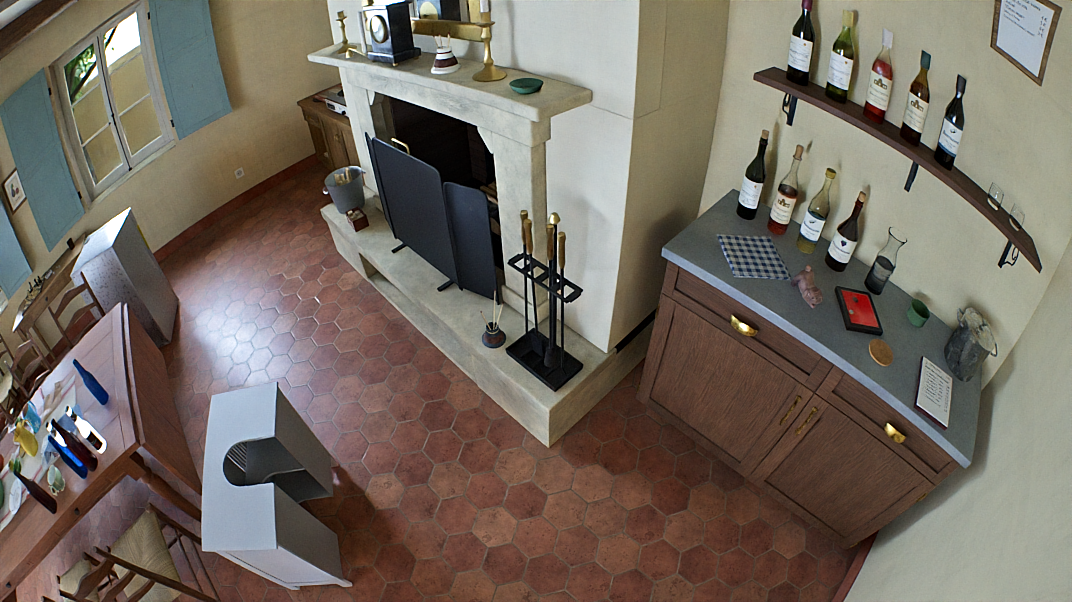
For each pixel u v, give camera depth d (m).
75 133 1.790
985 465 0.684
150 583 0.806
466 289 1.997
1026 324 0.692
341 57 1.652
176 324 2.443
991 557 0.386
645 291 1.728
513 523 1.644
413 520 1.653
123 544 0.986
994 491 0.549
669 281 1.407
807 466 1.319
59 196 1.775
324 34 3.088
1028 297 0.661
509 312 1.937
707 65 1.208
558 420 1.772
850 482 1.179
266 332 2.367
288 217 3.184
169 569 0.986
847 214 1.230
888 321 1.074
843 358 0.999
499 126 1.362
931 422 0.819
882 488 1.064
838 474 1.212
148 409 1.239
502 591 1.452
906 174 0.971
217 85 2.575
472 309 1.956
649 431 1.896
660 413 1.830
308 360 2.222
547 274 1.453
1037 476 0.348
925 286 1.078
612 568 1.495
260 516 1.059
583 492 1.723
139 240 2.092
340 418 1.983
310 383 2.120
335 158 3.227
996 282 0.792
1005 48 0.370
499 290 2.029
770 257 1.274
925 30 0.623
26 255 1.630
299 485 1.635
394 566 1.513
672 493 1.690
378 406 2.029
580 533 1.604
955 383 0.882
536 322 1.623
